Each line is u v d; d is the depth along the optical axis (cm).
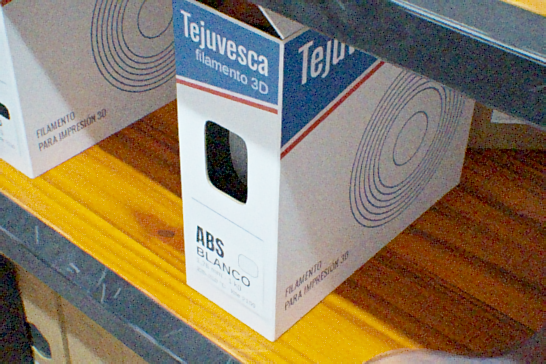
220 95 48.4
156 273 61.0
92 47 67.0
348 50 48.3
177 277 60.8
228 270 55.9
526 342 57.0
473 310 58.9
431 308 59.0
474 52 30.4
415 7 31.3
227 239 54.4
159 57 72.9
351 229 58.0
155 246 63.0
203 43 47.3
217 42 46.5
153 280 60.5
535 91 29.6
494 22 30.5
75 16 64.5
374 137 54.9
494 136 71.0
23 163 67.9
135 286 60.3
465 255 62.8
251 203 51.1
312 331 57.3
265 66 44.9
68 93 67.2
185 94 50.4
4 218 65.1
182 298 59.3
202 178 53.2
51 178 68.5
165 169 69.5
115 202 66.5
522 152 71.6
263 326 56.3
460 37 30.5
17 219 65.0
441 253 62.9
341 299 59.4
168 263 61.8
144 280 60.5
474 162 70.6
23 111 64.7
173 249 62.8
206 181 53.0
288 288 54.9
